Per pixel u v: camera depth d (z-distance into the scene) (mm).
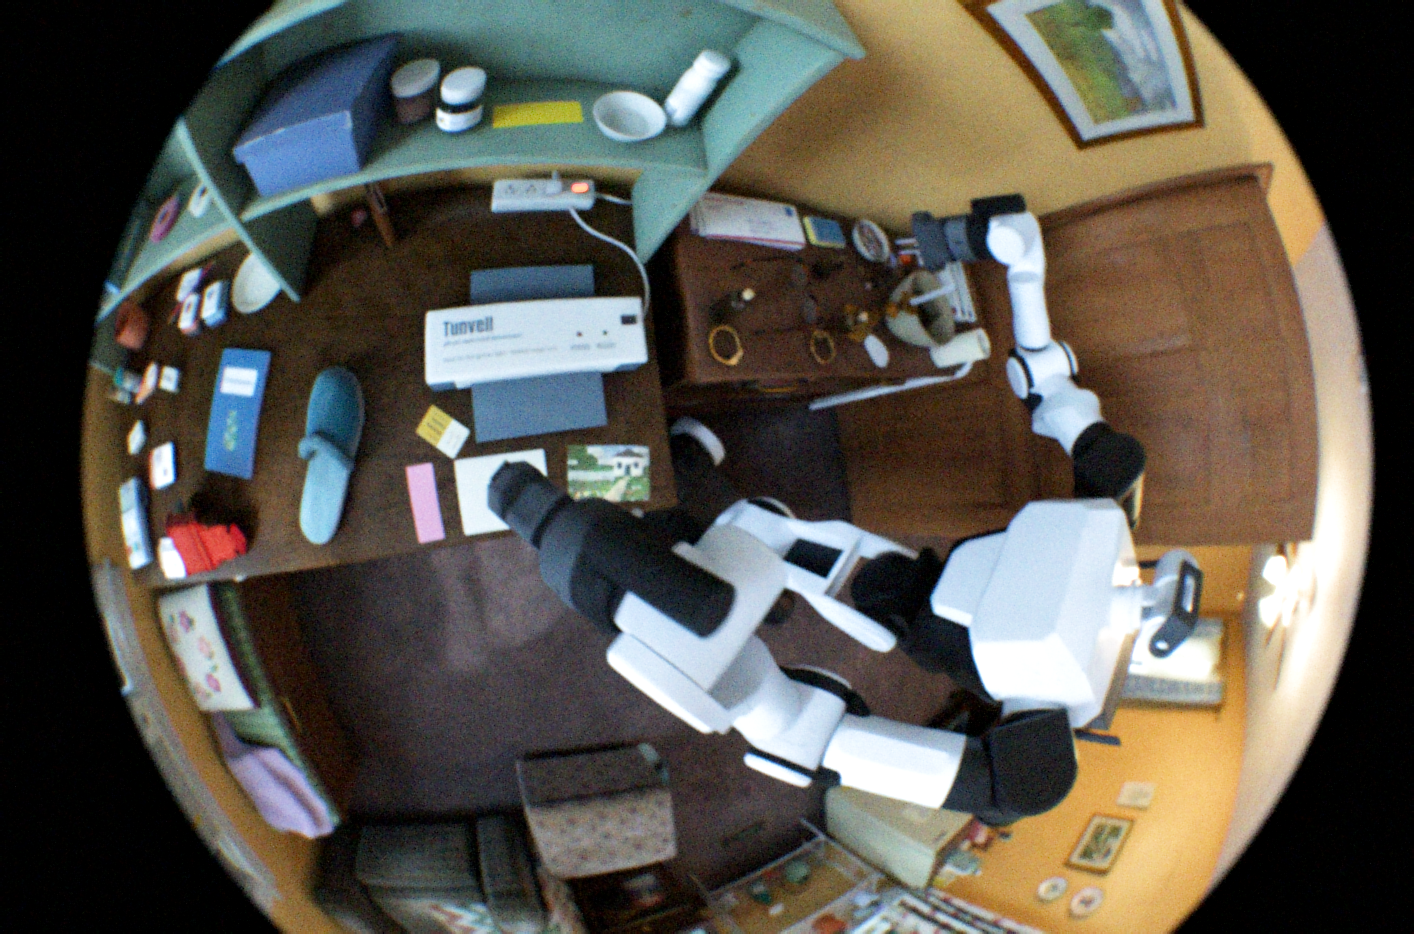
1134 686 1787
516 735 1176
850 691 423
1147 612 284
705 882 1466
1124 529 351
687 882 1419
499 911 541
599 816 923
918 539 2213
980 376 1263
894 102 500
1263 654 751
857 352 893
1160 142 325
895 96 483
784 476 1771
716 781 1545
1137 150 399
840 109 533
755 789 1640
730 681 311
